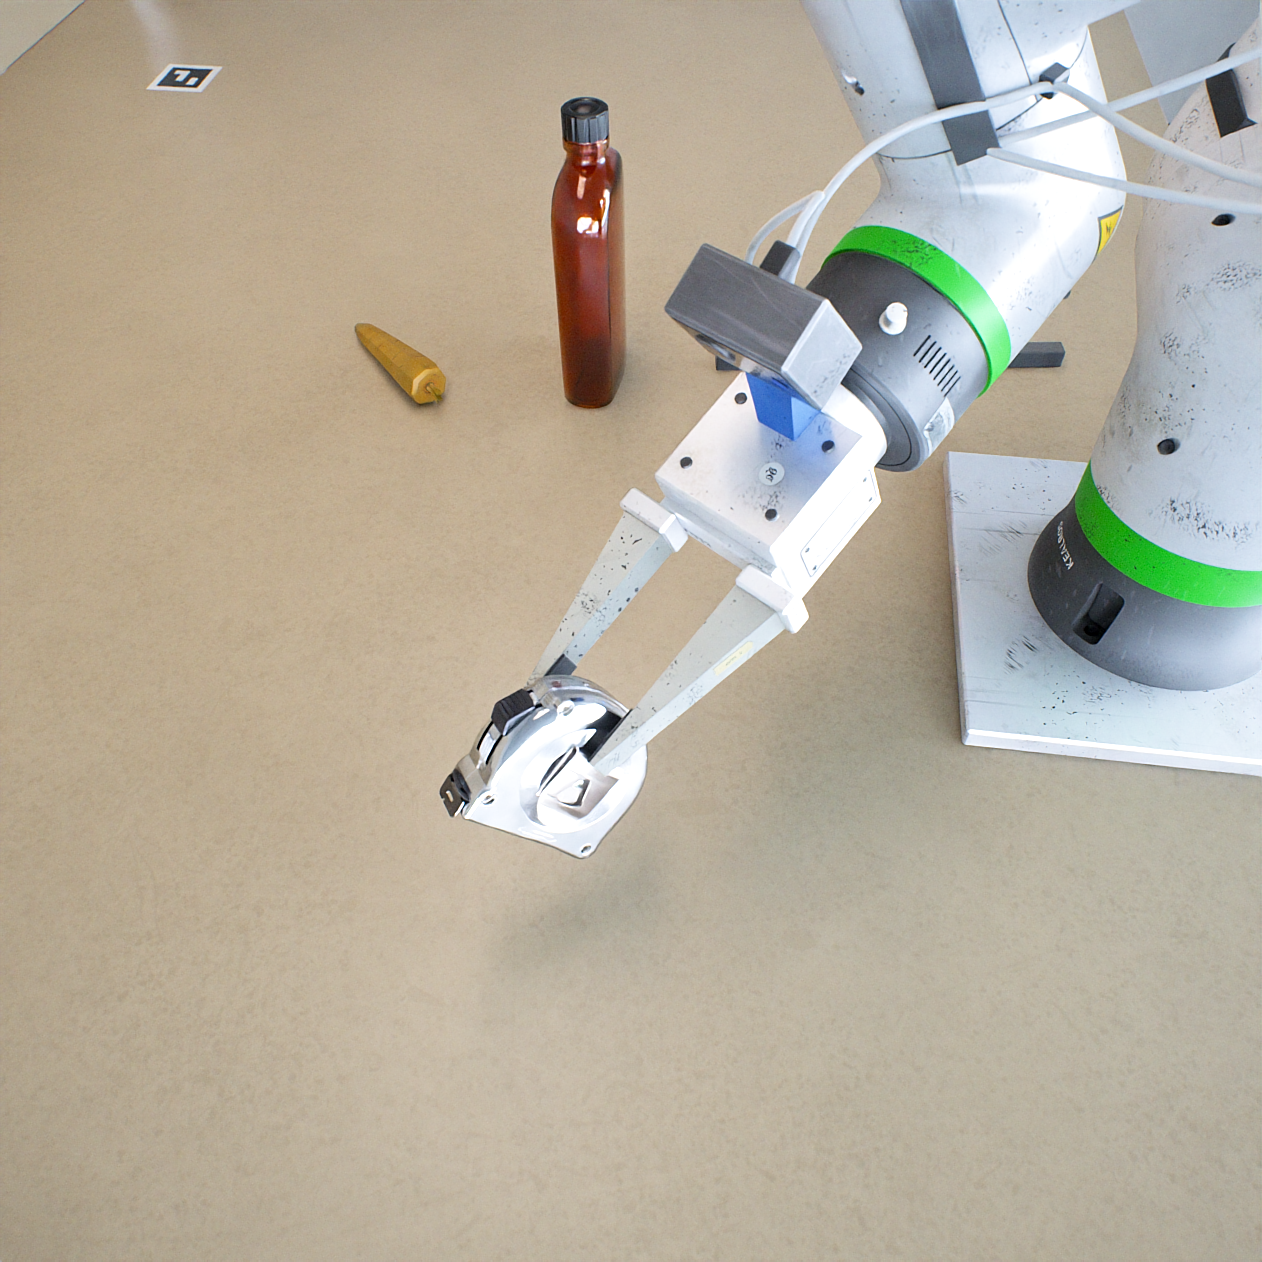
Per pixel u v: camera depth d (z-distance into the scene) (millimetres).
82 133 1124
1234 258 503
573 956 549
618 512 755
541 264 957
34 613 701
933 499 760
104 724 644
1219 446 519
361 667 670
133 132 1124
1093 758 622
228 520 754
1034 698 630
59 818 604
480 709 648
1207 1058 514
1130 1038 520
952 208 482
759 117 1130
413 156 1085
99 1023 530
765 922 560
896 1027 525
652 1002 534
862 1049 518
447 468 786
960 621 669
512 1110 502
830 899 568
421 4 1330
